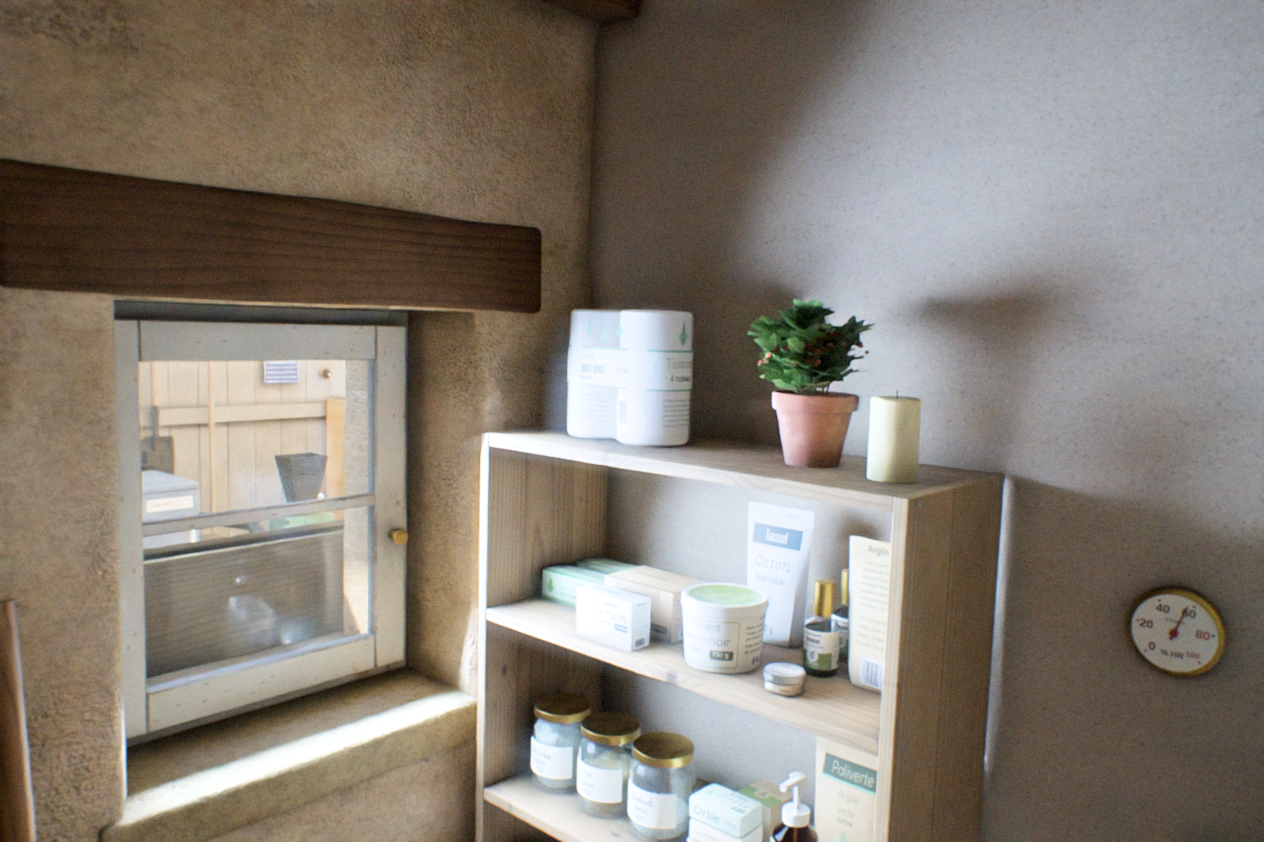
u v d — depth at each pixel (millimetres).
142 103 1134
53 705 1114
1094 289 1162
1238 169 1056
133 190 1127
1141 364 1132
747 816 1304
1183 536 1113
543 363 1662
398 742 1484
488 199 1530
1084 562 1188
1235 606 1082
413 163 1427
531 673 1605
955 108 1265
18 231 1043
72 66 1076
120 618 1178
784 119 1440
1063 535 1202
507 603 1546
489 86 1517
